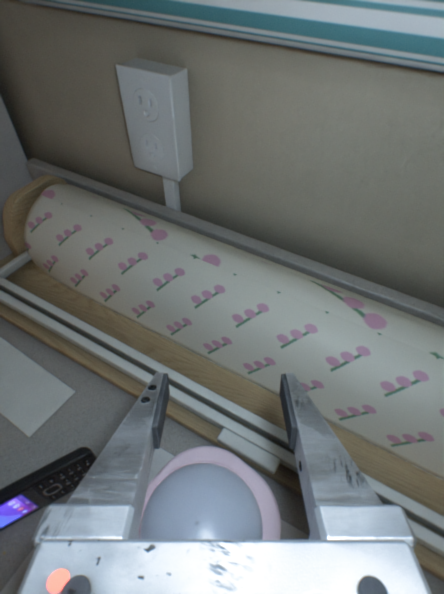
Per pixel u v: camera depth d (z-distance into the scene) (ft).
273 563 0.283
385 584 0.271
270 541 0.299
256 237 1.598
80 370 1.400
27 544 1.032
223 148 1.392
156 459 1.183
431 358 1.067
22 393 1.330
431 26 0.710
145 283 1.382
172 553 0.289
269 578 0.274
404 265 1.322
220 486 0.830
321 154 1.215
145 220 1.475
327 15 0.782
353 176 1.208
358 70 1.010
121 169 1.757
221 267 1.307
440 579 0.978
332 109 1.108
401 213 1.206
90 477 0.401
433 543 0.965
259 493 0.871
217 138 1.377
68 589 0.263
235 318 1.253
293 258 1.434
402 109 1.017
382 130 1.076
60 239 1.522
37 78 1.651
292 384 0.537
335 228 1.369
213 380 1.331
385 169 1.142
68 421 1.268
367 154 1.141
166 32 1.215
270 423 1.177
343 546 0.294
